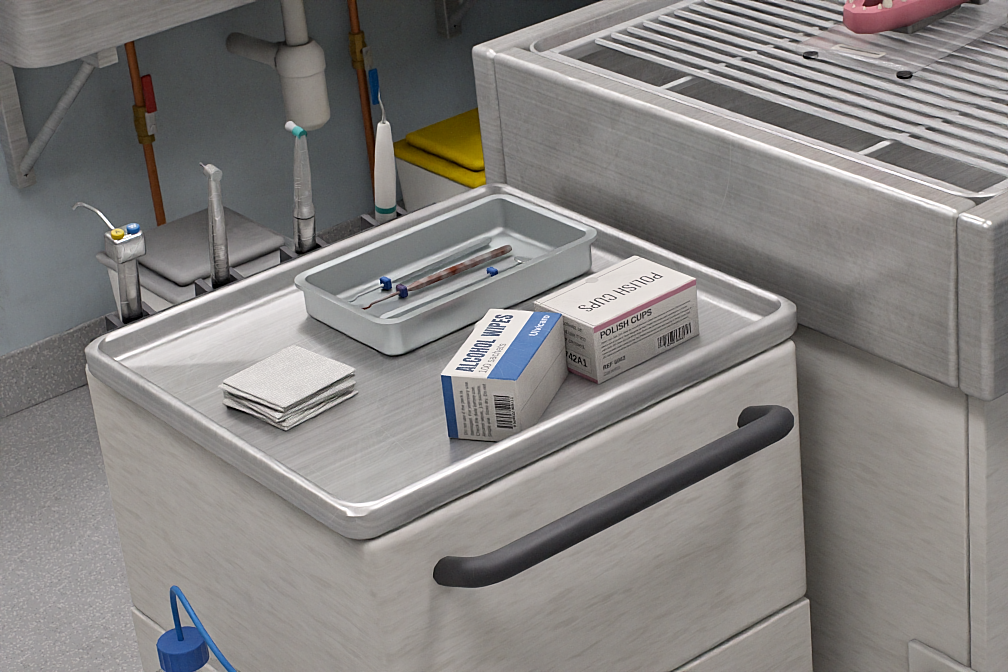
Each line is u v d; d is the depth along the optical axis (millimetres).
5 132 3413
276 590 1779
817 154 1833
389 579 1649
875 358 1876
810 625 1966
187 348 1924
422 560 1663
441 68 3912
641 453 1771
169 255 3329
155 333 1933
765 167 1863
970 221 1701
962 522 1862
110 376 1866
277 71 3490
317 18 3725
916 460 1880
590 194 2070
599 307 1802
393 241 1994
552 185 2113
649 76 2244
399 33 3836
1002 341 1740
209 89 3639
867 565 1980
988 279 1709
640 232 2030
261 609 1815
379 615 1657
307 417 1791
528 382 1725
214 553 1850
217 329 1951
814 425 1970
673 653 1865
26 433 3530
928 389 1838
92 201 3569
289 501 1684
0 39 3014
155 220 3650
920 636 1956
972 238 1704
